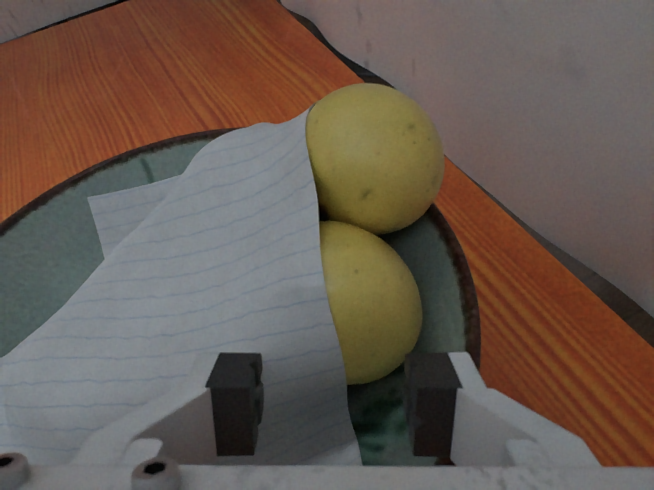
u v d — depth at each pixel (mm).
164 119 371
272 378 139
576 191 209
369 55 359
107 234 230
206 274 163
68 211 224
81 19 532
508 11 196
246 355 112
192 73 412
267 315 138
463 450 100
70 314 167
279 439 149
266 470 66
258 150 169
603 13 159
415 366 108
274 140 166
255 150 170
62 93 426
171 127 363
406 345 146
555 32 180
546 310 217
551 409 189
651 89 159
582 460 77
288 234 144
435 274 169
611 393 189
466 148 268
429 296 169
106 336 159
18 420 163
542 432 84
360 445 157
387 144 138
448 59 248
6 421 171
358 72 1858
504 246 243
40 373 155
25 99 430
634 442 177
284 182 155
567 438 82
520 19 192
